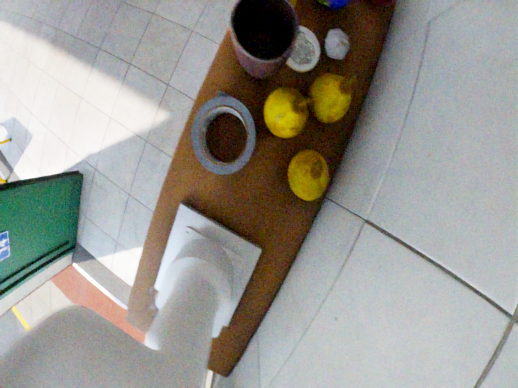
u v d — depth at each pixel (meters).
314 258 0.331
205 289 0.275
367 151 0.296
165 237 0.386
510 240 0.061
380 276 0.179
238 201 0.380
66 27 0.997
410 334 0.118
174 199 0.377
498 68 0.084
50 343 0.092
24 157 1.110
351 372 0.154
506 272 0.058
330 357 0.191
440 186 0.142
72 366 0.099
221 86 0.353
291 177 0.327
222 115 0.360
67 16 0.983
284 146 0.369
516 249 0.054
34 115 1.074
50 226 0.908
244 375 0.367
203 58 1.085
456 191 0.122
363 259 0.216
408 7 0.275
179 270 0.300
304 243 0.393
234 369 0.431
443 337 0.089
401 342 0.122
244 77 0.352
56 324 0.107
